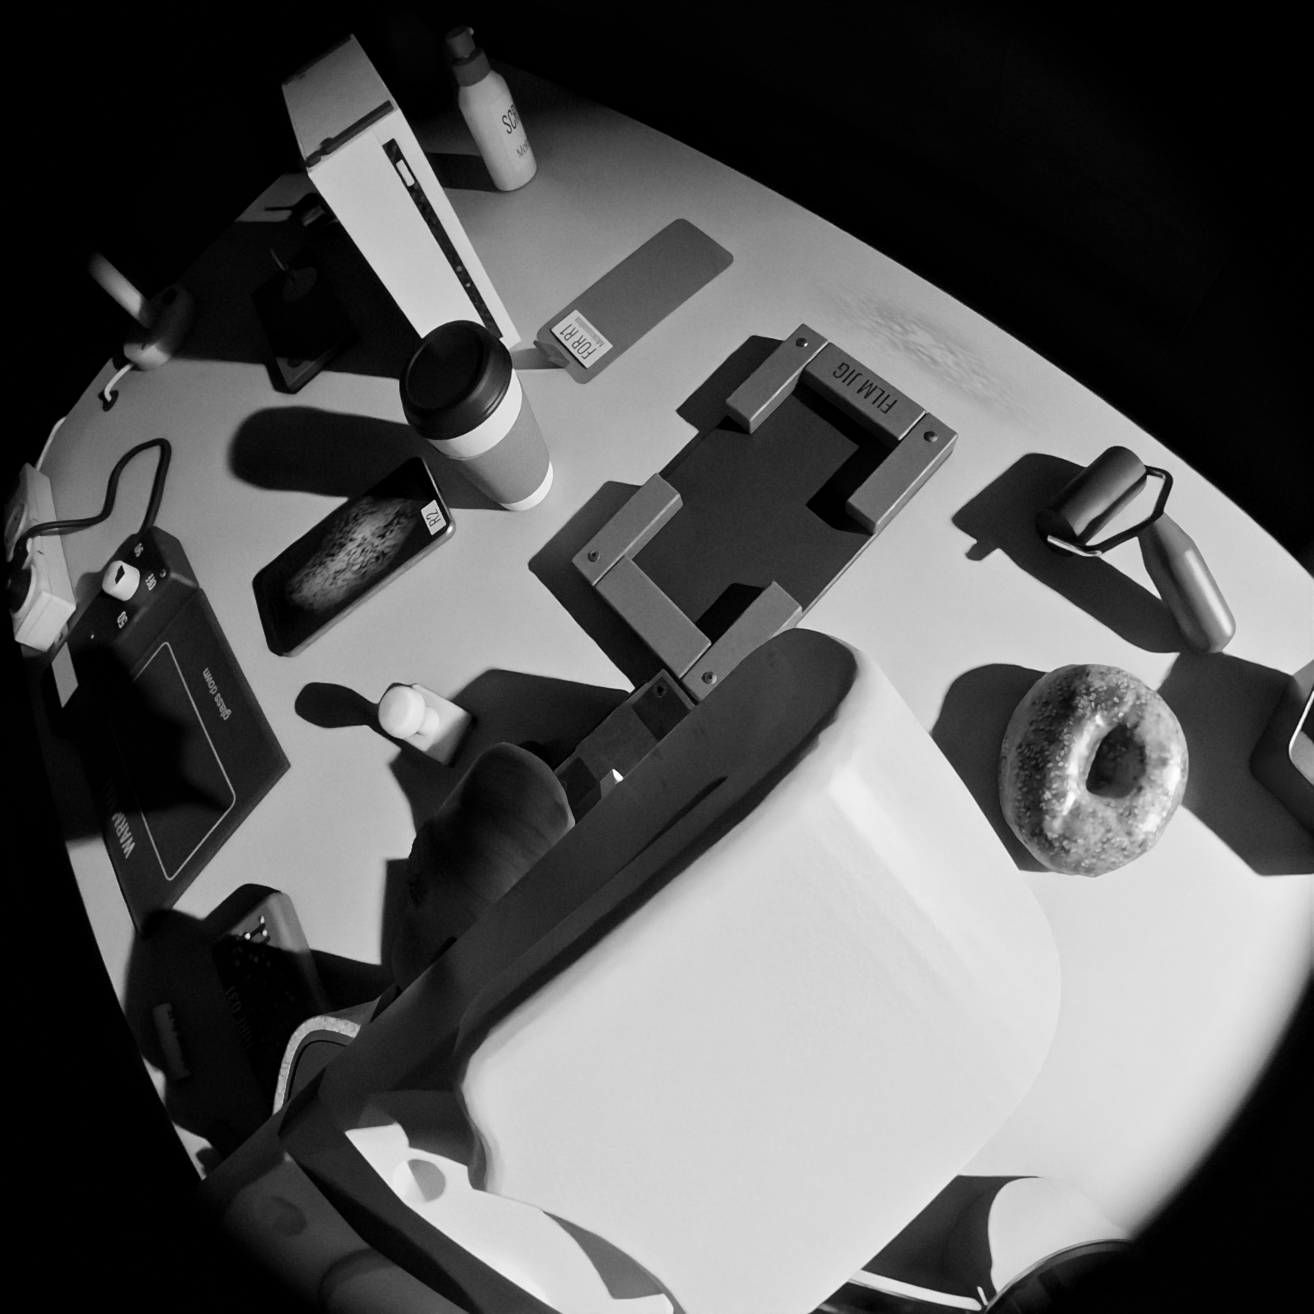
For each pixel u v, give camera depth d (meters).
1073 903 0.285
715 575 0.361
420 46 0.509
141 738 0.416
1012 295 1.318
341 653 0.405
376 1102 0.065
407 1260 0.059
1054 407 0.356
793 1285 0.062
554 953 0.058
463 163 0.533
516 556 0.398
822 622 0.348
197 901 0.376
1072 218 1.202
